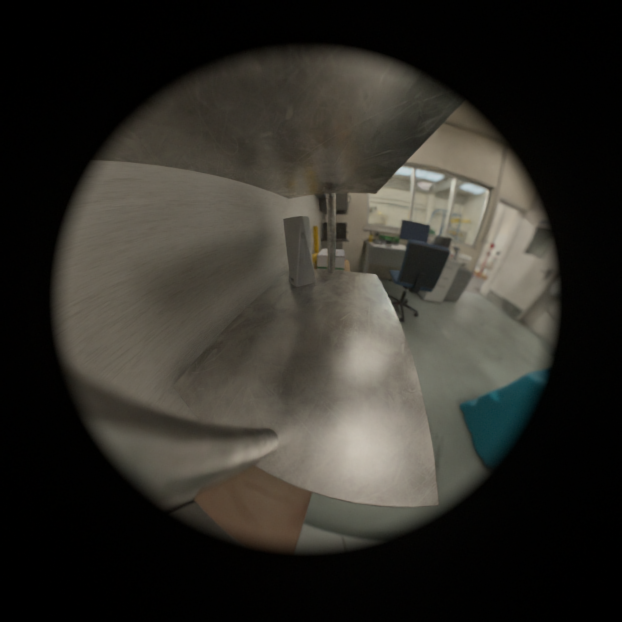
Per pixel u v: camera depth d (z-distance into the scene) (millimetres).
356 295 366
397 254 1637
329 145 94
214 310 261
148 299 112
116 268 60
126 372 65
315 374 174
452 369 531
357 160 124
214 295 258
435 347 755
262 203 356
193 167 80
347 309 311
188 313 191
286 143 88
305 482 50
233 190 229
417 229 1210
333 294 380
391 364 165
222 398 131
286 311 322
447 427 258
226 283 291
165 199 99
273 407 129
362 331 241
